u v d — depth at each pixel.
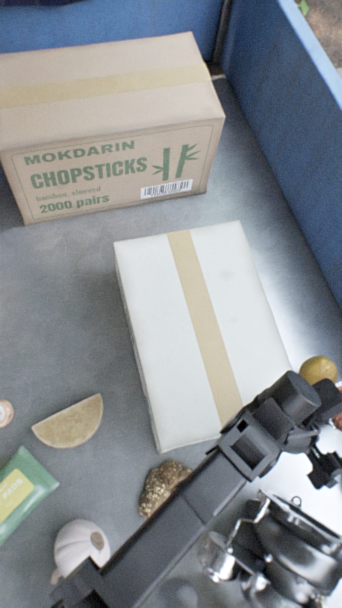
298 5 2.285
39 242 1.041
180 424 0.787
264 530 0.736
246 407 0.660
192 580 0.808
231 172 1.168
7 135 0.833
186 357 0.835
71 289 1.004
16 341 0.947
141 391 0.930
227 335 0.859
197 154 0.986
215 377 0.825
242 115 1.247
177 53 0.954
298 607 0.684
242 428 0.599
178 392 0.809
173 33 1.190
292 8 0.951
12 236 1.041
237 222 0.960
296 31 0.926
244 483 0.542
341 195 0.922
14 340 0.948
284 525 0.729
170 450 0.890
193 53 0.958
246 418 0.577
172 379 0.817
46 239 1.046
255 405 0.633
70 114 0.865
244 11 1.098
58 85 0.890
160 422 0.786
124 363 0.950
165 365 0.826
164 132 0.897
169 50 0.955
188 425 0.788
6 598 0.773
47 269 1.017
